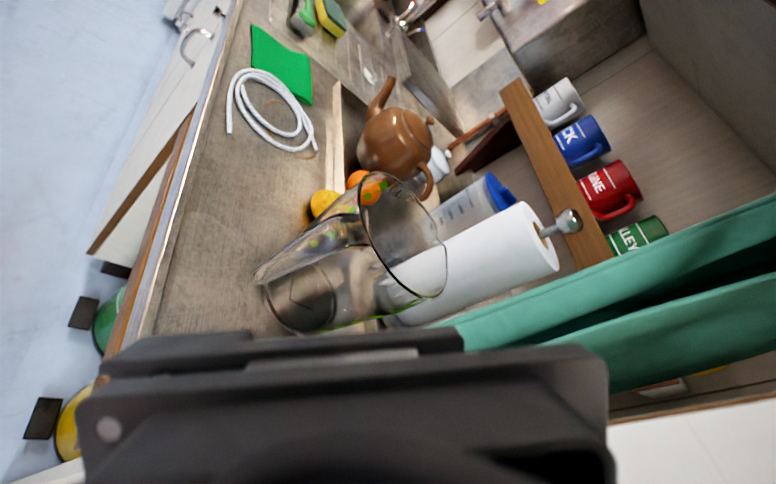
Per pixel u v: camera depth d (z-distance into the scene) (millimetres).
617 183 566
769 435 102
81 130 1213
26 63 1171
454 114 939
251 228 422
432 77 940
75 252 1049
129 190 834
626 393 539
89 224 1109
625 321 187
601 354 230
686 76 625
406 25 1186
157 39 1651
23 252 958
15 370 851
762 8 344
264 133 503
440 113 867
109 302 952
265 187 468
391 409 65
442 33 1230
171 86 1060
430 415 63
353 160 674
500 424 59
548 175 610
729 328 201
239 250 395
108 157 1244
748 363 464
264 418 65
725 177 553
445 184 924
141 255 502
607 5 671
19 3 1236
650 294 248
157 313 293
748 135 524
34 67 1185
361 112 794
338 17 863
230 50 538
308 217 507
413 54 895
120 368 85
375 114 664
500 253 447
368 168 675
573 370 73
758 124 478
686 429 114
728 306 174
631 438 122
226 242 387
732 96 505
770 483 98
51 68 1226
